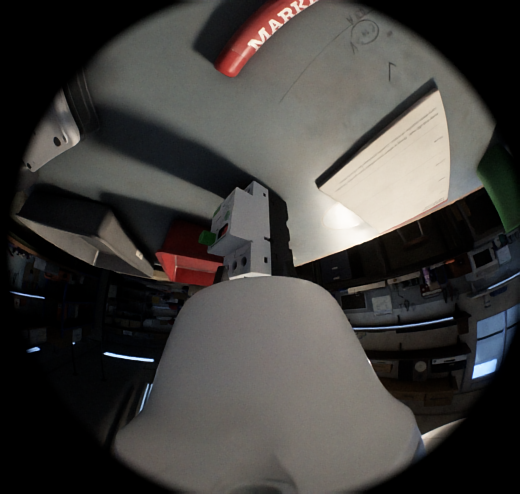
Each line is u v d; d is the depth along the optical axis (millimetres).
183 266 422
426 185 93
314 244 277
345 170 102
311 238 250
